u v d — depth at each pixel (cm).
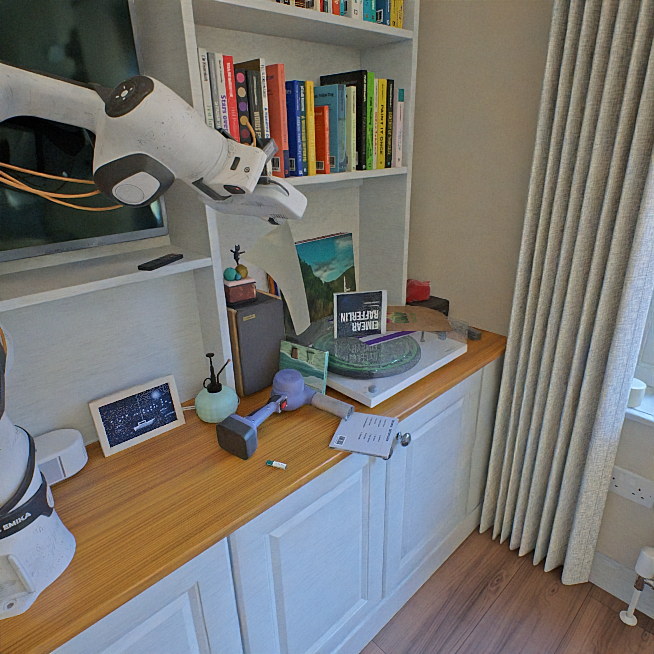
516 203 132.5
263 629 95.2
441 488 138.9
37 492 66.0
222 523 77.9
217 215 118.2
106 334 96.6
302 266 137.2
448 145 142.7
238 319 106.7
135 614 71.1
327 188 139.4
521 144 126.9
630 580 137.9
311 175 112.9
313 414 107.9
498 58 125.0
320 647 113.6
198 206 96.4
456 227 148.7
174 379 110.9
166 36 87.1
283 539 91.9
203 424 105.2
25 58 74.5
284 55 119.2
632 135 102.7
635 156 99.4
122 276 86.6
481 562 155.4
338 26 107.2
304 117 107.4
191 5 82.1
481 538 164.6
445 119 141.1
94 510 81.4
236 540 82.4
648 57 96.5
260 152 64.8
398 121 129.4
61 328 90.2
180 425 105.0
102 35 80.9
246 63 98.7
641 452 126.7
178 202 102.4
